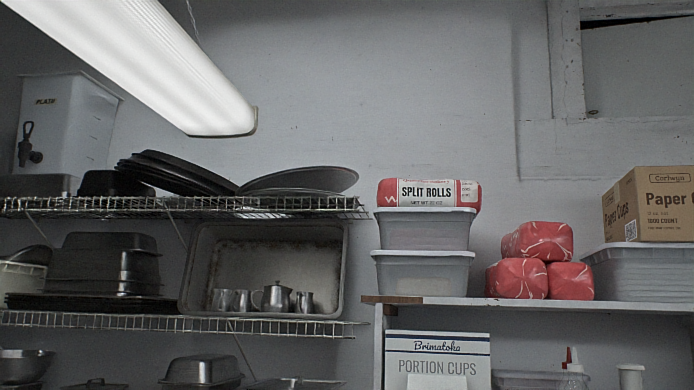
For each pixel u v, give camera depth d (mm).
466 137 1887
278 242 1898
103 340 1939
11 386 1611
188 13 2188
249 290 1746
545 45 1998
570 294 1439
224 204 1721
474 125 1892
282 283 1841
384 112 1957
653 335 1645
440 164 1881
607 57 2068
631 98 2008
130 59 1089
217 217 1972
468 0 2001
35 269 1855
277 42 2092
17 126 2202
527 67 1990
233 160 2012
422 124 1924
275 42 2094
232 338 1864
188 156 2046
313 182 1705
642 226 1397
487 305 1420
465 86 1929
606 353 1656
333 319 1739
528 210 1798
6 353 1796
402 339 1448
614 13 2014
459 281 1783
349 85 2003
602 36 2092
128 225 2023
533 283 1429
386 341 1453
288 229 1807
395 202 1552
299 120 2005
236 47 2117
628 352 1646
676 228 1380
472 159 1867
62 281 1701
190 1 2200
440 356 1423
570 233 1487
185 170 1639
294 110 2017
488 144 1869
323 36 2066
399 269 1824
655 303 1356
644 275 1414
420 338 1441
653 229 1390
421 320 1766
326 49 2051
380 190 1571
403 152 1912
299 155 1974
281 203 1742
